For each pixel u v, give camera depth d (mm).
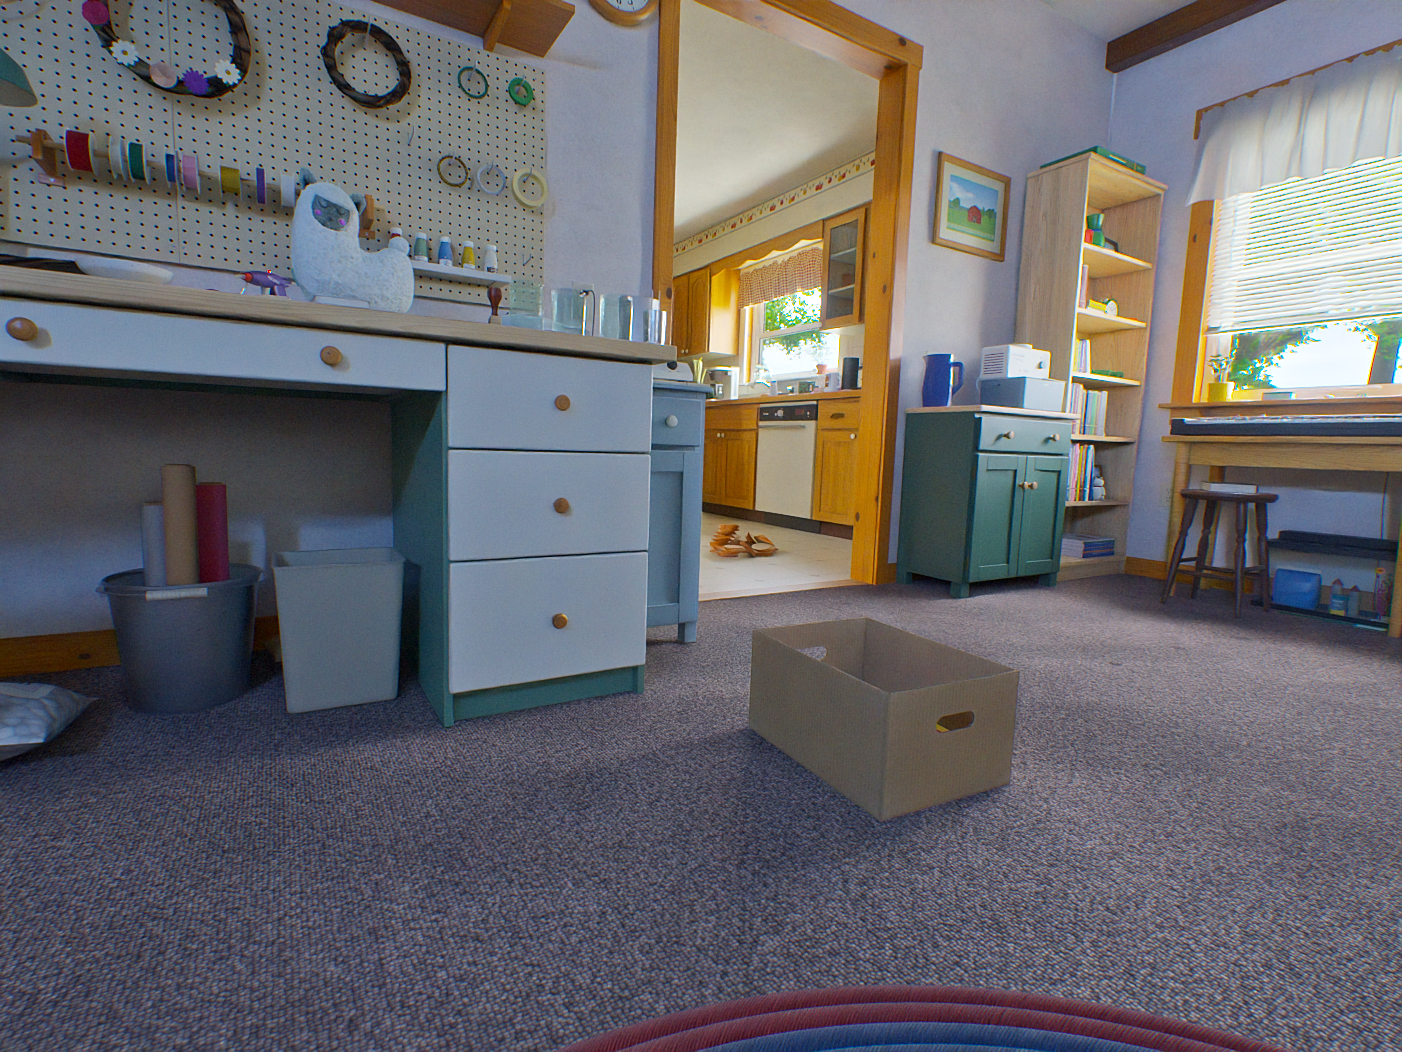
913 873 908
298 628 1326
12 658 1502
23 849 895
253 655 1699
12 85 1221
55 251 1476
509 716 1378
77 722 1283
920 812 1063
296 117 1652
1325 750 1347
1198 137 3055
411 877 865
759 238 5295
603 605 1437
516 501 1318
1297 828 1053
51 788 1047
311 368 1118
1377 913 858
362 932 767
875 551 2863
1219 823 1060
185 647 1316
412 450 1537
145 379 1397
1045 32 3068
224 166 1519
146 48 1499
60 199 1454
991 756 1133
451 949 746
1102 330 3351
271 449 1720
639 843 955
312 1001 671
